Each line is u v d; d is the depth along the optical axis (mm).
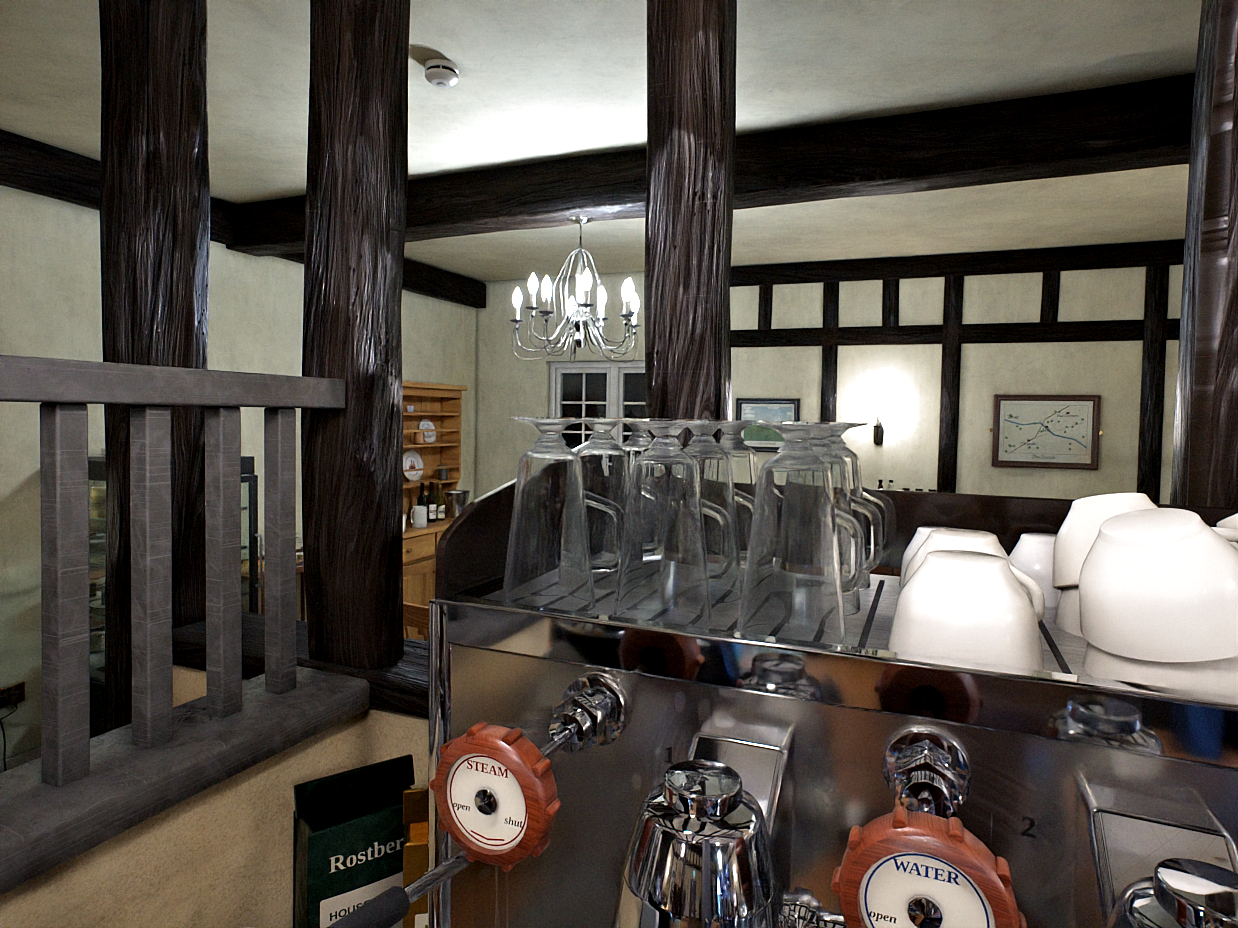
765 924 341
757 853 348
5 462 3202
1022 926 287
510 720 530
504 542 640
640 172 3173
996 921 285
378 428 1006
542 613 516
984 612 438
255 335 4366
